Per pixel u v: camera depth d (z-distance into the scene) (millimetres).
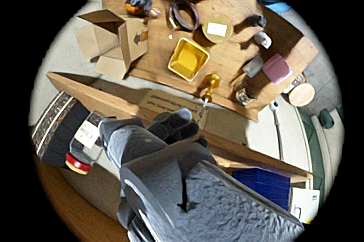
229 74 451
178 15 268
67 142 205
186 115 78
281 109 714
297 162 473
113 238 142
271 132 551
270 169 160
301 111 1038
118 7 253
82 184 260
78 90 159
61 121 174
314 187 472
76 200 186
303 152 529
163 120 74
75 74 363
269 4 322
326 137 759
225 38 270
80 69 382
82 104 236
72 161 153
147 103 492
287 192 152
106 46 384
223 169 262
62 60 243
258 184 156
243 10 201
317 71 561
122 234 179
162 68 548
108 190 283
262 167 163
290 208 222
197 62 454
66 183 218
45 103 230
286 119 663
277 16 158
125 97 496
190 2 230
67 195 169
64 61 258
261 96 472
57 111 185
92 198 248
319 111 880
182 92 574
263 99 481
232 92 531
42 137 134
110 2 219
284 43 224
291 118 694
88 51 315
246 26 247
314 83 688
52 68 206
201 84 563
